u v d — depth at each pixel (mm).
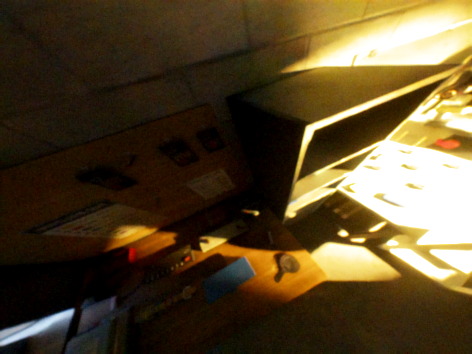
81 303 728
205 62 338
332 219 1324
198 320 580
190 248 780
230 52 343
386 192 824
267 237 767
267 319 1062
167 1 248
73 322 666
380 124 430
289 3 318
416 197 771
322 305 1061
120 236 759
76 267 800
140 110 359
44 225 491
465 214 1131
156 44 282
